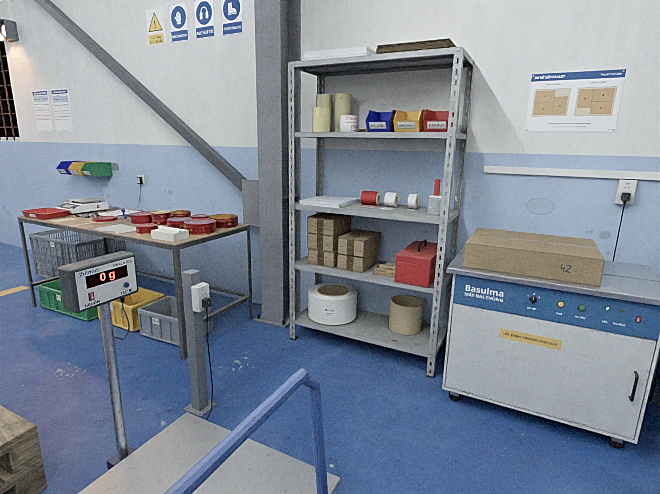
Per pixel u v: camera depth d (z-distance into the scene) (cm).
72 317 311.7
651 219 207.5
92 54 375.4
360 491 160.1
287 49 280.4
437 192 227.7
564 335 180.6
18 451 147.6
